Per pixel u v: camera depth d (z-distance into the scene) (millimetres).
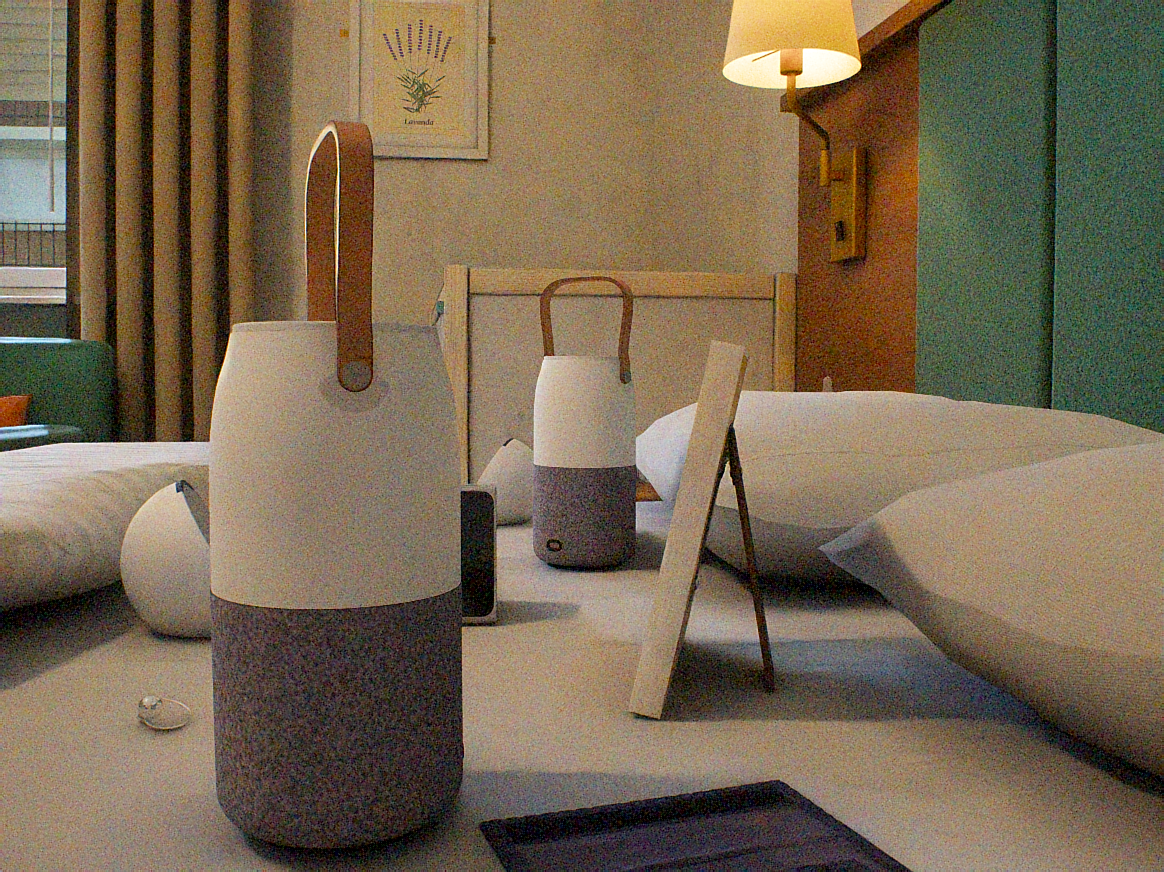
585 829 335
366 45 2966
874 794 366
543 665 530
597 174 3106
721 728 436
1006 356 1175
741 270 2320
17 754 394
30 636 577
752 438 730
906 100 1472
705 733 430
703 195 2611
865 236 1614
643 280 1863
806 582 727
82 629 595
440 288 3050
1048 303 1104
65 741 410
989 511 433
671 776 383
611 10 3084
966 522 440
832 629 608
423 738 318
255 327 310
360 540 303
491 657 544
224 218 2837
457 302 1805
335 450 300
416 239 3031
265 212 2957
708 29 2552
